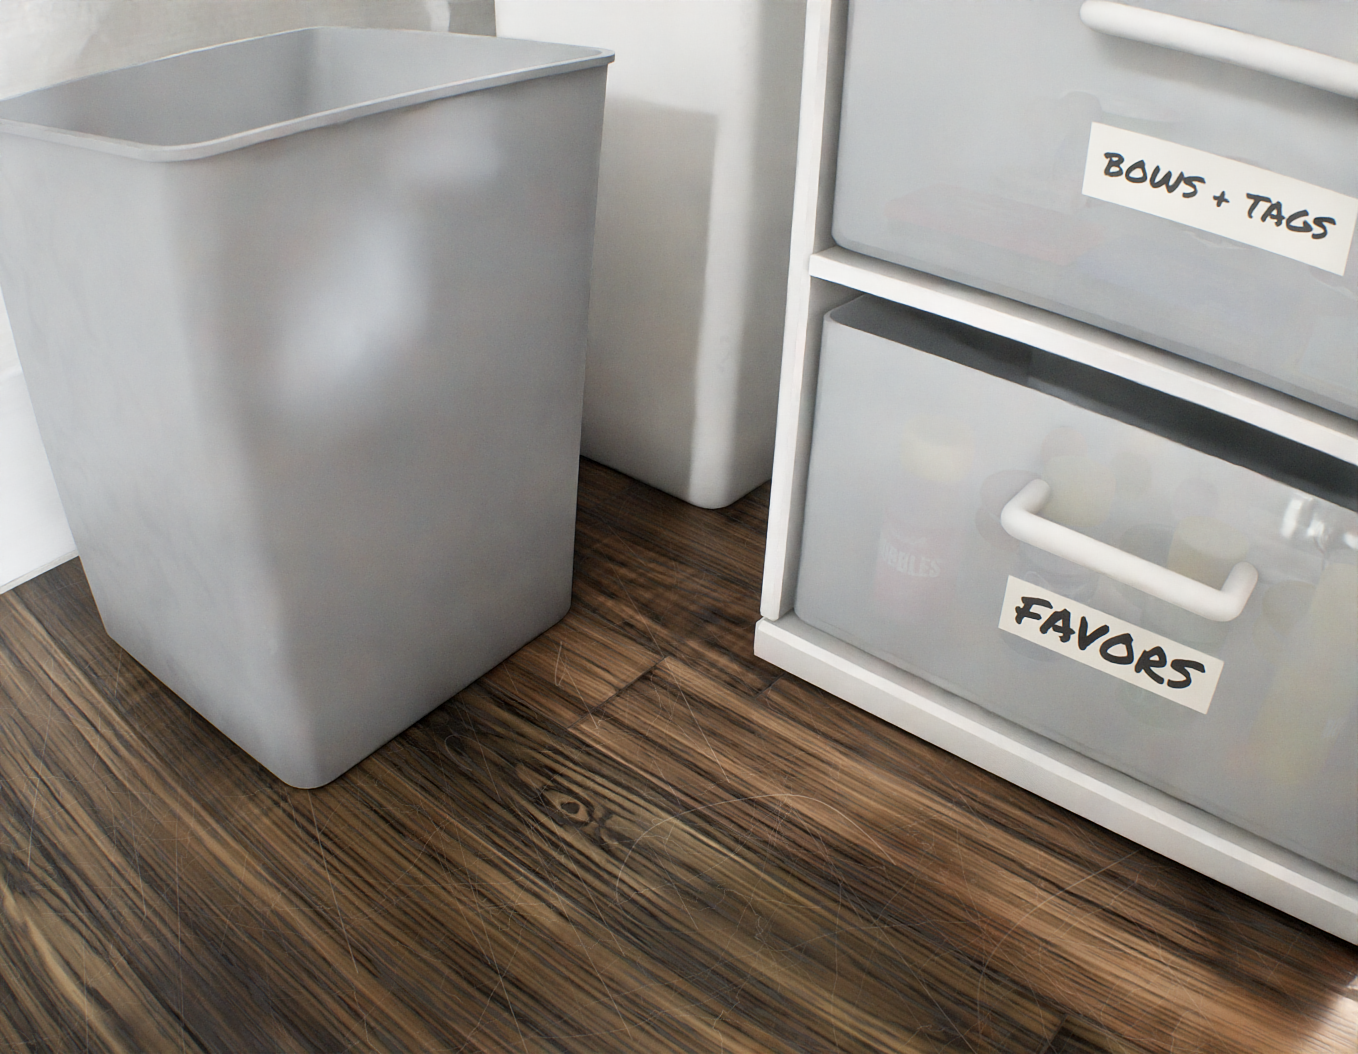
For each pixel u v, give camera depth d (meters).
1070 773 0.524
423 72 0.584
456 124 0.441
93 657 0.605
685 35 0.608
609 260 0.723
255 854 0.492
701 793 0.545
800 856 0.511
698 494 0.763
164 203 0.358
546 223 0.512
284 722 0.499
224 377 0.398
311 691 0.498
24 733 0.545
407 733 0.572
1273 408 0.396
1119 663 0.490
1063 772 0.526
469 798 0.535
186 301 0.379
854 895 0.490
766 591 0.614
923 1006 0.436
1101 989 0.439
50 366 0.493
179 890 0.468
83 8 0.571
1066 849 0.512
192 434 0.417
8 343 0.618
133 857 0.481
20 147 0.419
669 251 0.688
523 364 0.539
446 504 0.531
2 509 0.637
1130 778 0.518
